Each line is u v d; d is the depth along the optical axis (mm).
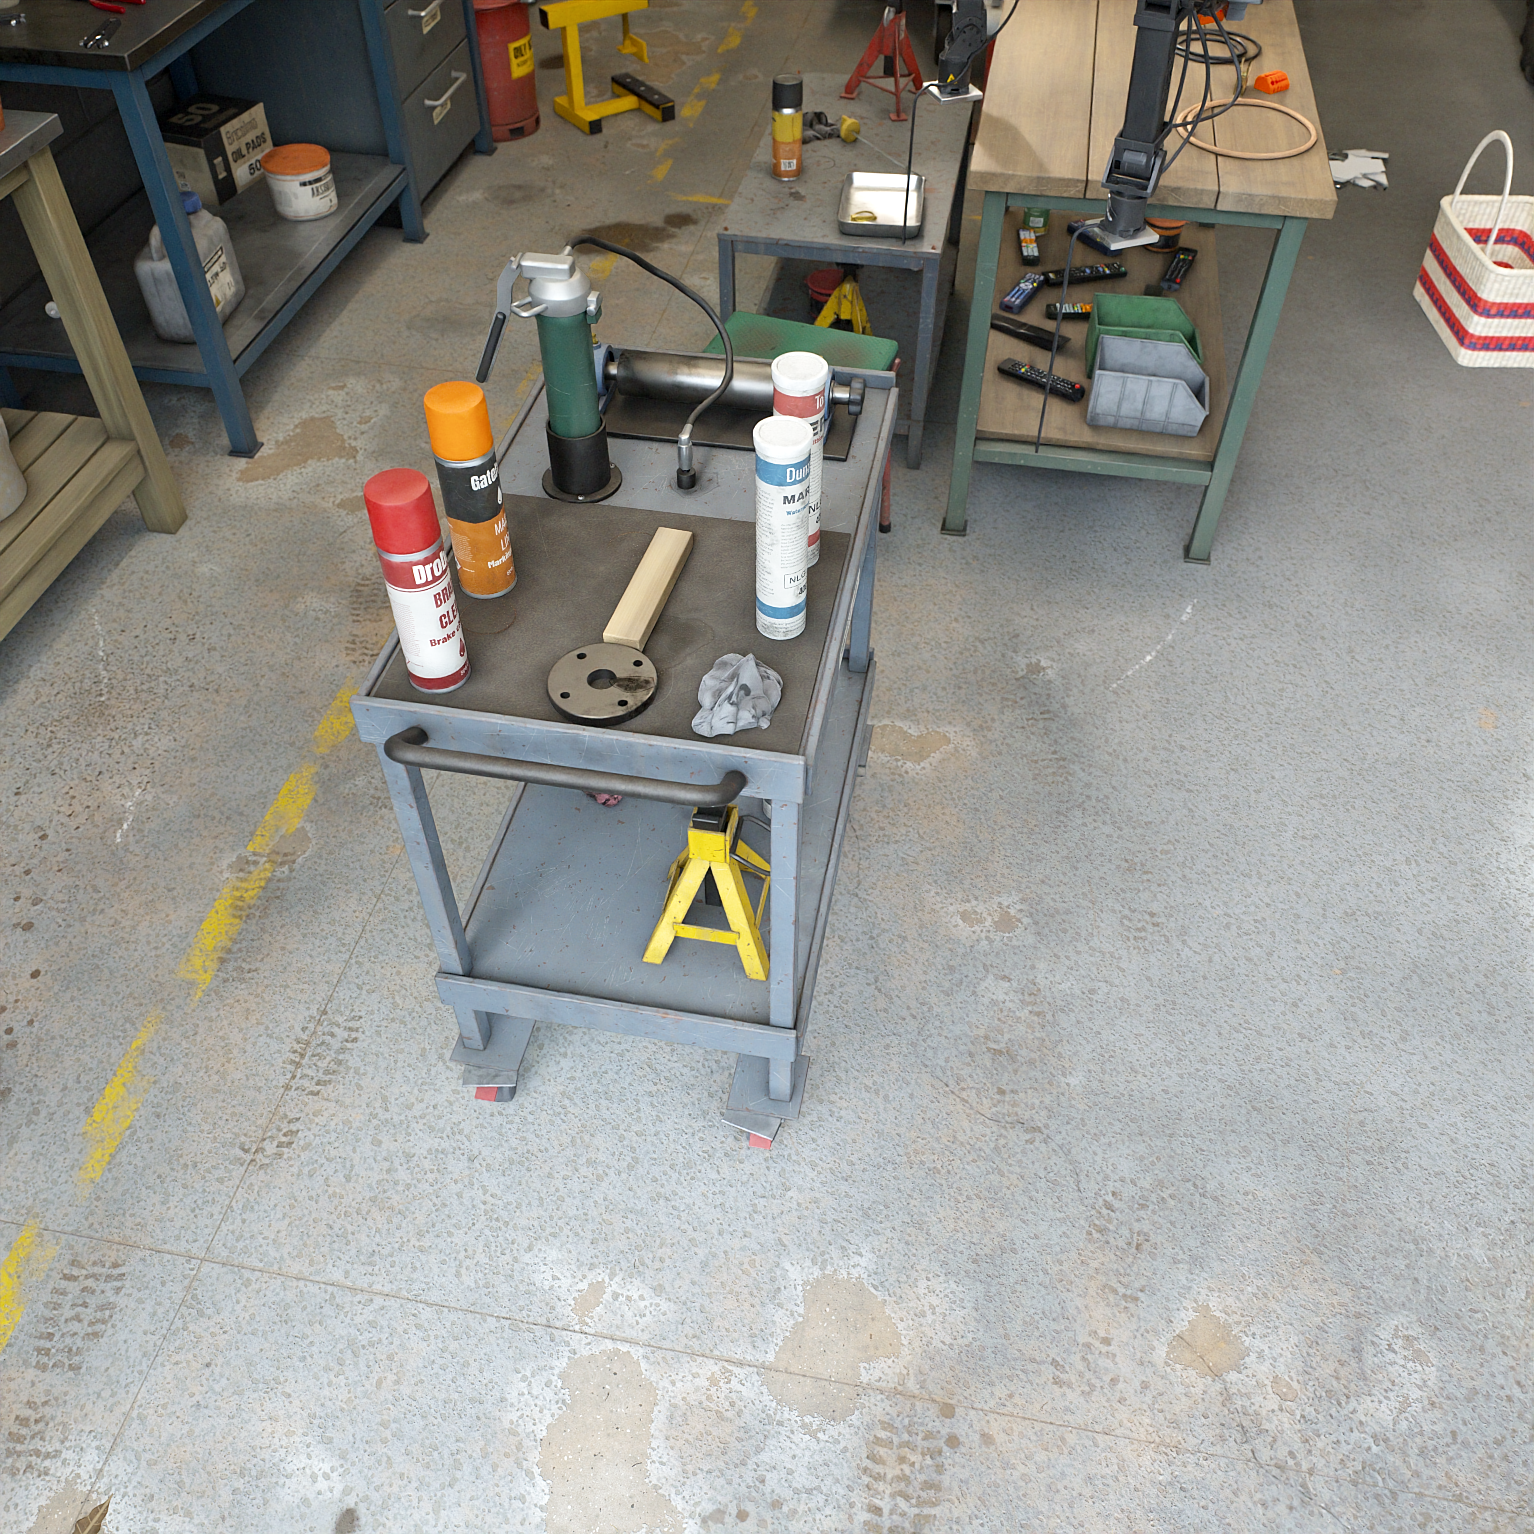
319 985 2139
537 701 1428
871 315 3345
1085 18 2870
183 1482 1645
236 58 3652
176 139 3439
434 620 1366
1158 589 2826
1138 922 2233
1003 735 2529
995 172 2346
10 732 2519
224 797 2411
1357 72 4815
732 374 1747
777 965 1623
